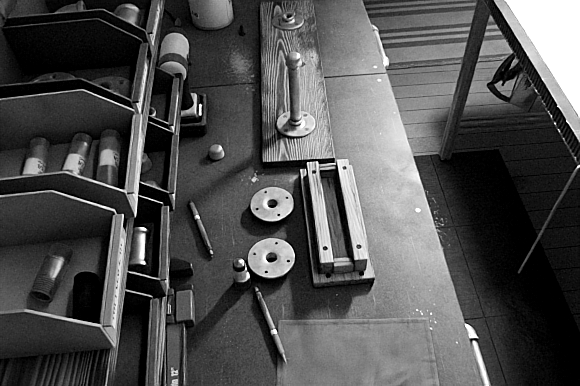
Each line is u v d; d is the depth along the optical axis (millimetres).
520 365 1655
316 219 899
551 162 2205
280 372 782
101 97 552
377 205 977
